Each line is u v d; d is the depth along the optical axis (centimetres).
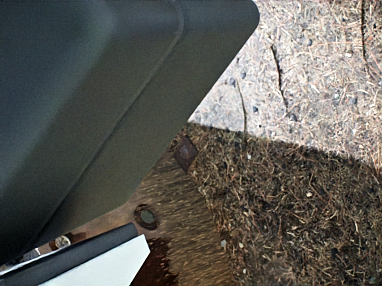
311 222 152.9
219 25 11.1
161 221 165.9
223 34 11.4
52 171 9.7
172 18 9.7
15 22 8.4
